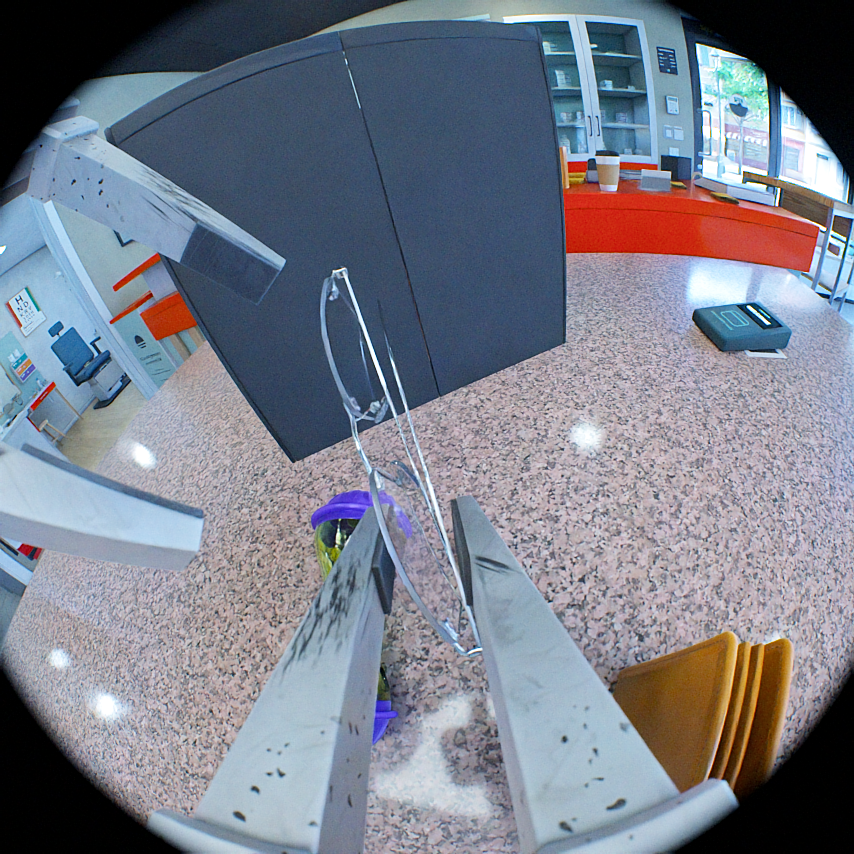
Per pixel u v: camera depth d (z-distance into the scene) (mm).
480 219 238
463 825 95
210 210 79
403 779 121
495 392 327
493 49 145
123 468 402
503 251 263
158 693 162
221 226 80
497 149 203
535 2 1048
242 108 128
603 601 171
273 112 138
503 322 311
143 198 62
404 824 99
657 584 167
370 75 142
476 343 315
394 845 89
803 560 131
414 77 150
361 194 197
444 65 148
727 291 383
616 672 139
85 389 3386
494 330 313
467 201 225
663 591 163
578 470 242
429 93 161
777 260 555
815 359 243
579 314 401
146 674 174
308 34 1370
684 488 205
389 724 146
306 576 228
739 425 225
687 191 642
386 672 170
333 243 212
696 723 50
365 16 1281
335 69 132
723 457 210
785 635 107
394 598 205
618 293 425
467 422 306
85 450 2395
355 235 214
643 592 167
